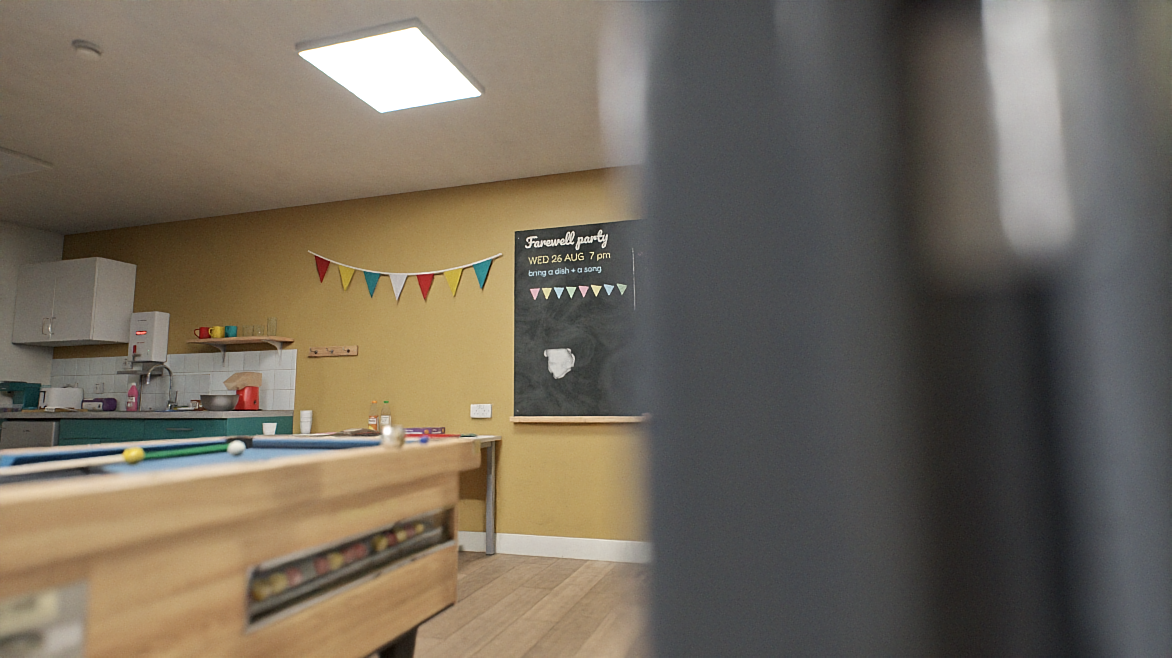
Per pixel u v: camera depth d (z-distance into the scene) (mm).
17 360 5194
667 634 257
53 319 5033
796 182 262
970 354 236
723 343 264
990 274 237
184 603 1212
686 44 283
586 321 3988
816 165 248
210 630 1263
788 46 269
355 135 3560
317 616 1550
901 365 232
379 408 4391
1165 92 182
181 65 2814
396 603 1862
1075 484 226
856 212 241
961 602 228
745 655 248
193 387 4919
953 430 235
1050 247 225
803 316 255
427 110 3263
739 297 264
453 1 2381
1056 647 218
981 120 243
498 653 2390
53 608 994
